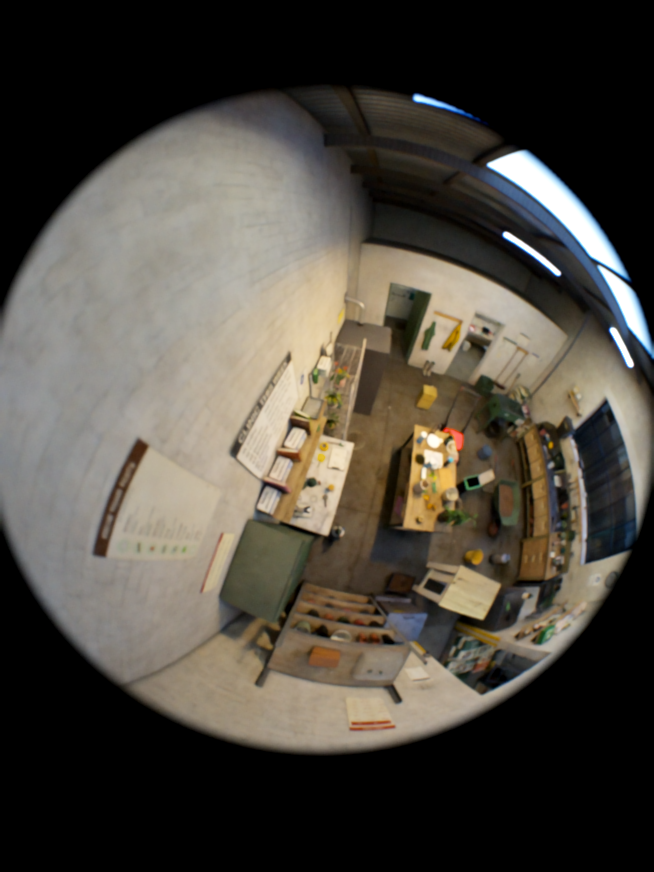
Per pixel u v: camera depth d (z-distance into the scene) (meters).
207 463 0.741
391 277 3.084
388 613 1.348
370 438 3.599
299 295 1.176
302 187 0.595
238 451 0.961
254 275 0.678
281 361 1.234
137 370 0.349
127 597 0.231
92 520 0.211
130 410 0.353
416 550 2.422
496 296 2.341
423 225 3.204
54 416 0.127
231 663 0.485
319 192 0.769
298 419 1.624
